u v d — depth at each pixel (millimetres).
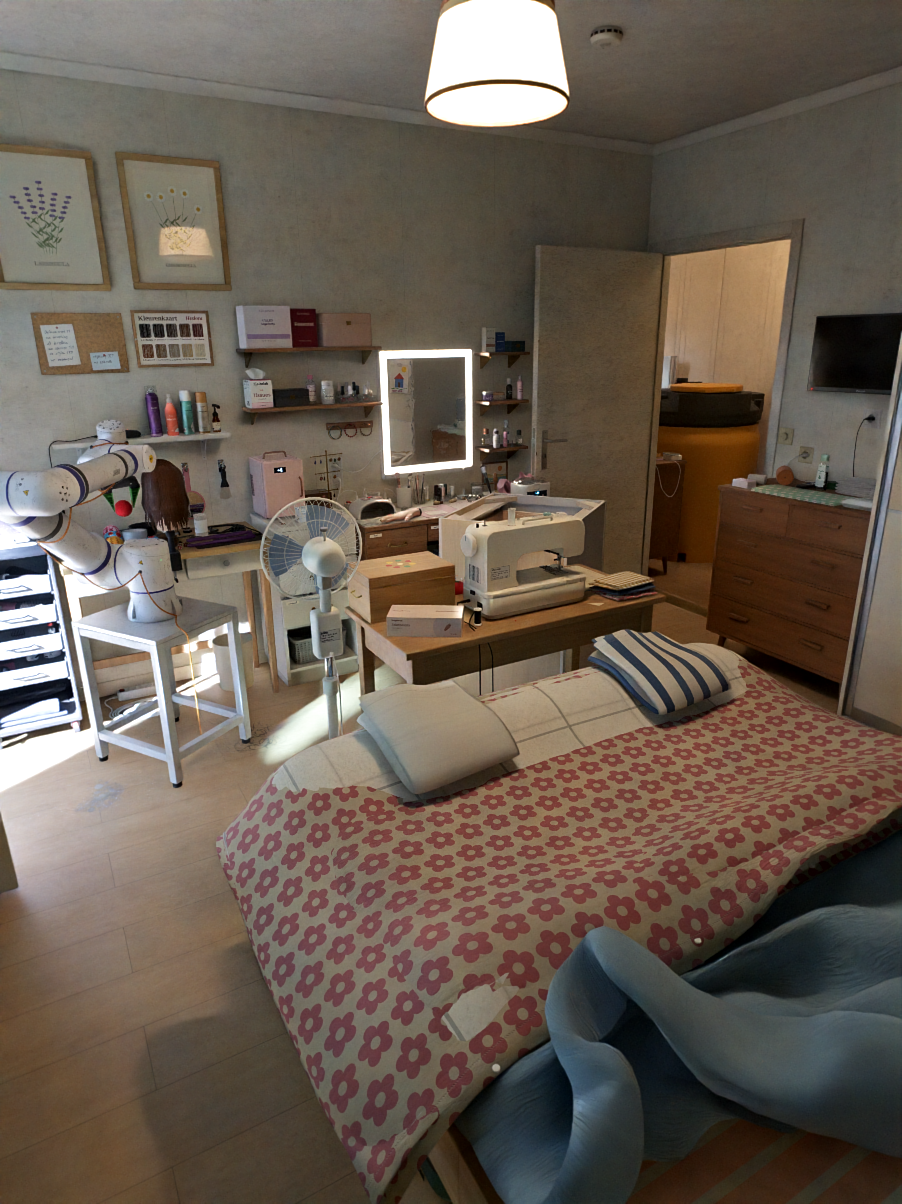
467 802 1720
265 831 1688
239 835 1730
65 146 2951
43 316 3060
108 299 3165
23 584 2972
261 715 3393
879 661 2969
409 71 3018
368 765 1772
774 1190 981
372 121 3482
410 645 2204
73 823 2643
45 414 3169
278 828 1674
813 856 1428
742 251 5705
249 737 3157
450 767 1736
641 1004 1009
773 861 1394
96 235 3066
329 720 2250
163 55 2814
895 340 3171
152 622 2822
